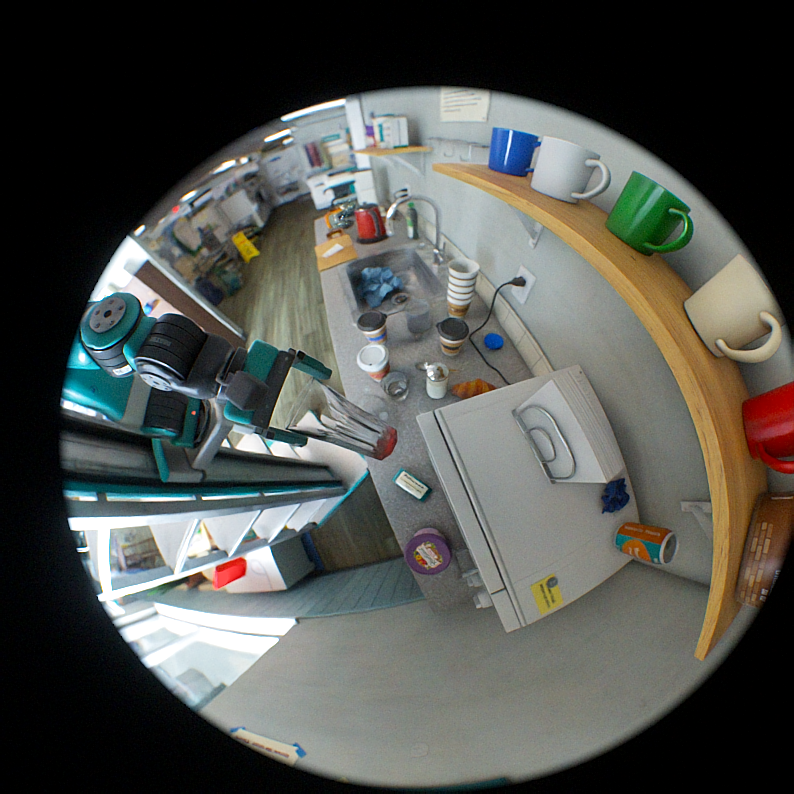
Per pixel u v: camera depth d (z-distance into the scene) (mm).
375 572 1133
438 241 629
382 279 890
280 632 590
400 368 659
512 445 340
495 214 376
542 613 282
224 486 451
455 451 339
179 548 295
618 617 255
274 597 923
